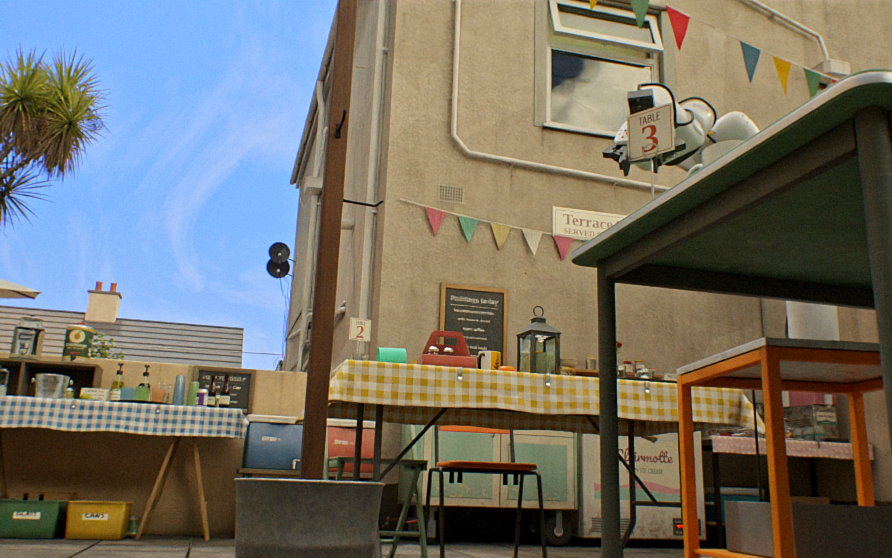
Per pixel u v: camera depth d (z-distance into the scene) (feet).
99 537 14.769
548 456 17.540
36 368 17.102
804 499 19.734
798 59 25.224
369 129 24.214
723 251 4.335
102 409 15.155
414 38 21.763
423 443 16.897
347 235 26.466
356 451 10.699
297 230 48.593
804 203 3.604
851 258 4.381
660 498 18.135
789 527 4.516
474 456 17.105
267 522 6.997
